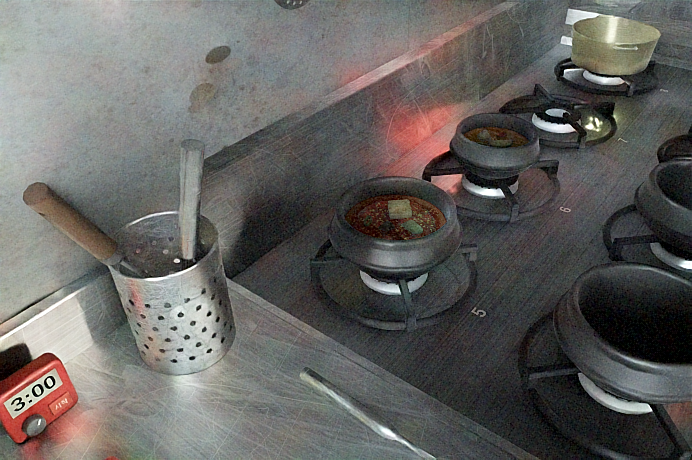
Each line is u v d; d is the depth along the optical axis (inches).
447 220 28.30
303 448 21.85
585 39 49.11
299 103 32.82
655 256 32.37
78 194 23.87
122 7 22.47
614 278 25.63
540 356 26.87
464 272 31.72
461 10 43.65
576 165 40.43
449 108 45.19
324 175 35.14
